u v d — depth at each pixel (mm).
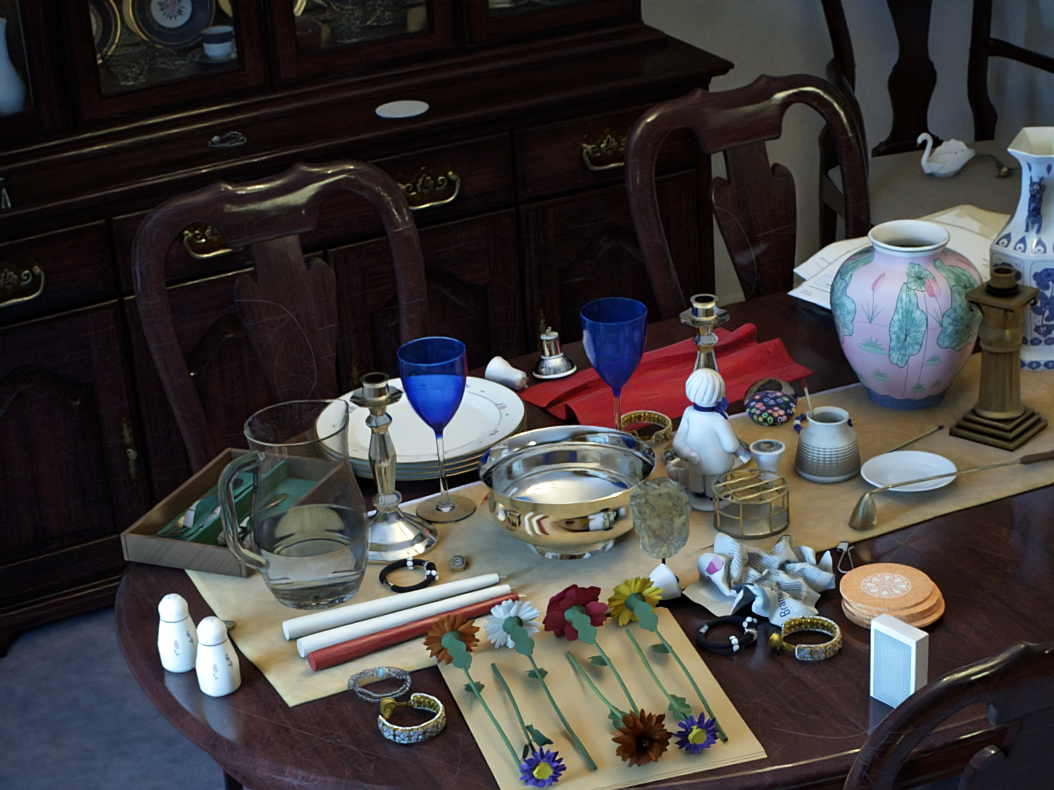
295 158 3735
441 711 2261
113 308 3728
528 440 2626
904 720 1764
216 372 3873
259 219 2942
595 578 2512
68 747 3672
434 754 2227
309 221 2971
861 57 4874
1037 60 4505
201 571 2579
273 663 2392
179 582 2569
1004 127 5064
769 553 2495
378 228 3887
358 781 2193
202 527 2663
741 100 3168
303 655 2392
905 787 2277
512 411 2822
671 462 2678
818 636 2379
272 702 2329
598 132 3991
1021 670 1787
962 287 2742
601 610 2380
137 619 2500
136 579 2582
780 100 3196
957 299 2736
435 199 3907
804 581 2452
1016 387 2732
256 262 2956
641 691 2297
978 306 2685
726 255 4958
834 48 4469
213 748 2274
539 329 4126
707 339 2662
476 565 2556
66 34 3654
